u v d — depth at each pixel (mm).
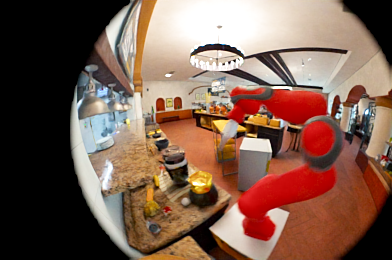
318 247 403
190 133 4669
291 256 433
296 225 835
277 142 2466
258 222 369
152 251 146
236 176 1980
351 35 639
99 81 283
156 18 857
